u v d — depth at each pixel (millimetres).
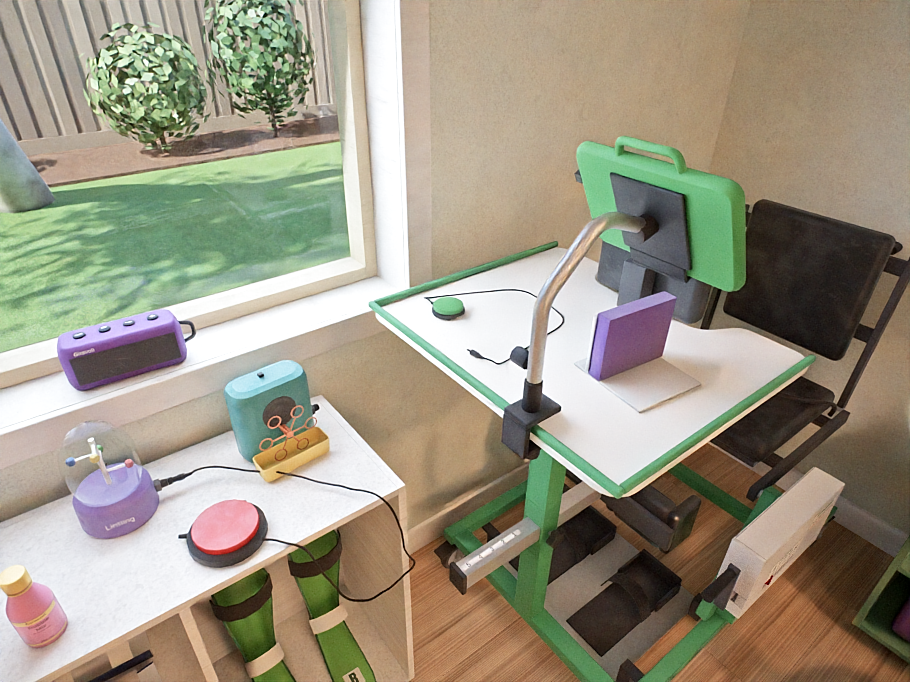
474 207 1378
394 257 1350
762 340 1064
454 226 1367
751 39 1703
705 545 1874
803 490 1304
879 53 1477
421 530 1812
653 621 1575
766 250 1672
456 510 1882
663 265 879
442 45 1141
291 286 1322
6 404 1012
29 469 1019
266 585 1252
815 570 1801
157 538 975
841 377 1811
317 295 1358
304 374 1107
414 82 1120
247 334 1212
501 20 1198
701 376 968
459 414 1697
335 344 1284
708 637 1445
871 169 1571
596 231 747
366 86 1208
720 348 1040
